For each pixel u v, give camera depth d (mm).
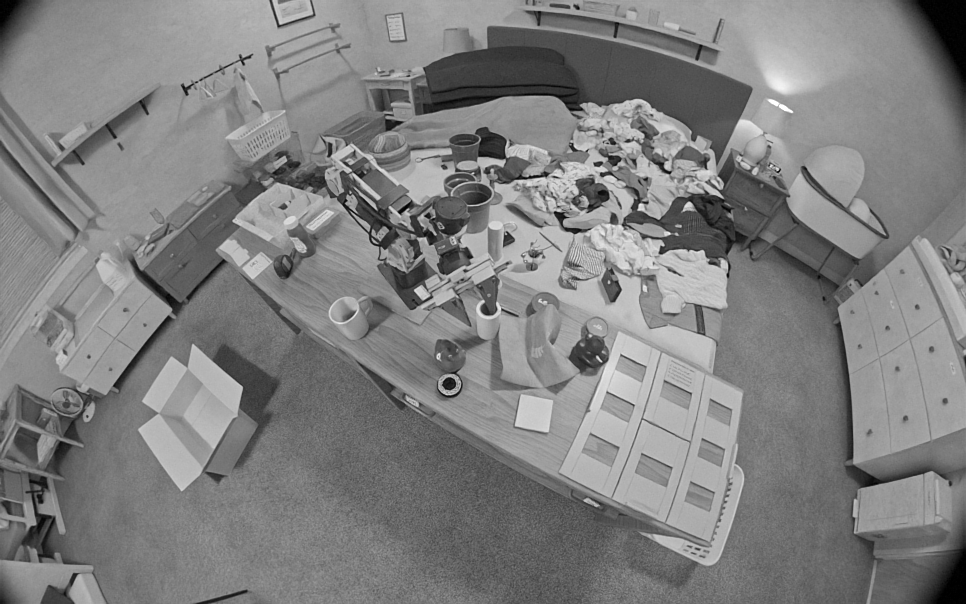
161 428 1162
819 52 801
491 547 1069
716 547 793
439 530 1117
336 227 1055
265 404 1449
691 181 1265
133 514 1036
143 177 1446
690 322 929
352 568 1023
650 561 958
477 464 1268
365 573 1013
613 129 1653
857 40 571
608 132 1621
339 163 596
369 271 922
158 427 1160
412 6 2027
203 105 1587
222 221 1883
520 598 940
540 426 637
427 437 1345
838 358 1318
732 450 550
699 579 867
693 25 1211
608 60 1672
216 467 1141
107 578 771
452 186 1291
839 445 1024
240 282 1962
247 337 1692
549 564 1010
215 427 1368
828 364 1310
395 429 1370
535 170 1404
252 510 1141
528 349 749
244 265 991
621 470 571
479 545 1076
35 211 802
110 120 957
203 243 1809
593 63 1748
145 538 972
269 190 1159
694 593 836
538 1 1542
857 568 609
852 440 1012
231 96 1739
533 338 733
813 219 1282
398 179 1478
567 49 1757
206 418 1395
